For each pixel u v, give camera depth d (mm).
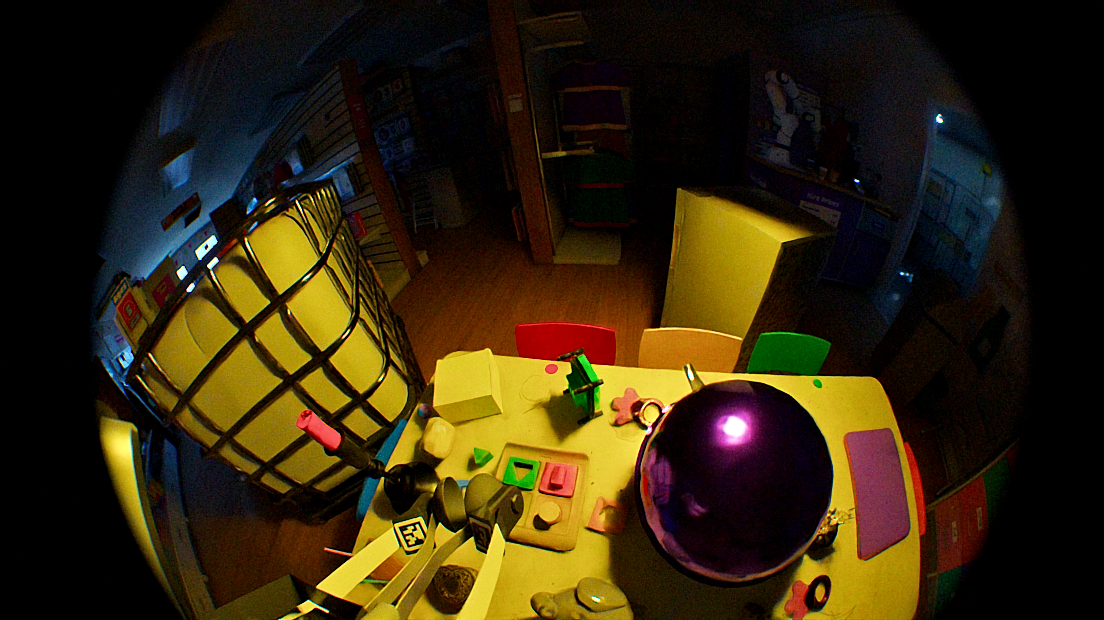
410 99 2173
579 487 432
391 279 2173
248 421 444
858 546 187
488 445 522
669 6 1619
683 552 234
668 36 2063
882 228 1027
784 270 595
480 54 2657
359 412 763
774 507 203
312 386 602
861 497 253
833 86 1034
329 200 905
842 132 1192
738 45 1797
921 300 538
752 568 182
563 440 516
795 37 1095
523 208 1854
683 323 1088
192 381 251
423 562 86
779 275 600
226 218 1815
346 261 894
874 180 1060
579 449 499
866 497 246
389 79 1937
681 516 253
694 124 2751
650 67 2508
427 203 3259
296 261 463
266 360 461
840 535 230
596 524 382
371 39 1368
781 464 232
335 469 734
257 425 474
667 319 1220
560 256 2114
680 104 2731
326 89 1010
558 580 322
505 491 135
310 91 982
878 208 953
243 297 357
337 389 672
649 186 3642
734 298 750
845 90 897
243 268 340
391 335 1208
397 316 1736
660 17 1853
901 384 712
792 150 1926
